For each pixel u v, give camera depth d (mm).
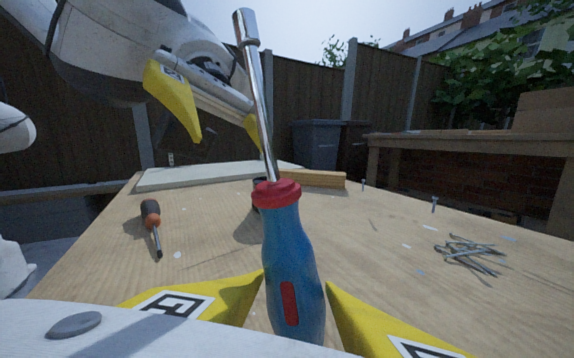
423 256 273
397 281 228
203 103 213
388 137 1824
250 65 88
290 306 98
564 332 185
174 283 224
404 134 1706
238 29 84
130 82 273
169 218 386
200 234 325
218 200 481
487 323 187
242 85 286
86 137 1658
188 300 60
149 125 1848
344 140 2382
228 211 415
